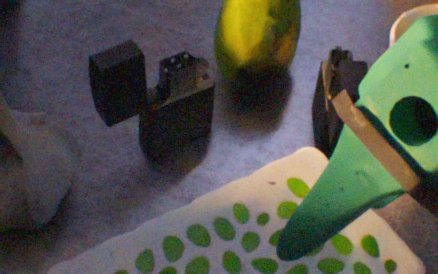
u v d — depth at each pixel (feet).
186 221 1.215
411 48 0.864
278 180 1.274
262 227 1.218
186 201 1.451
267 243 1.202
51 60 1.645
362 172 0.912
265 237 1.208
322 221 0.984
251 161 1.519
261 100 1.617
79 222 1.408
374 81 0.930
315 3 1.812
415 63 0.859
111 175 1.476
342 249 1.205
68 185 1.369
